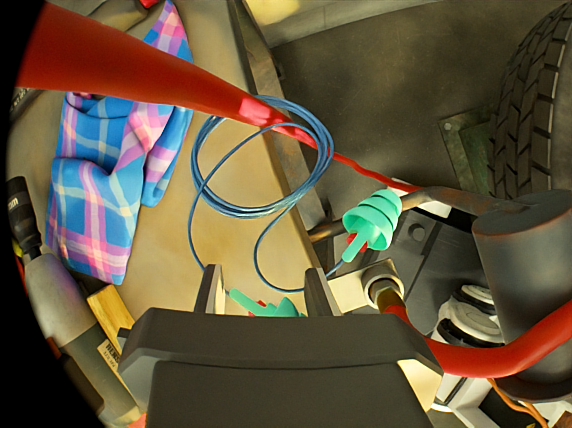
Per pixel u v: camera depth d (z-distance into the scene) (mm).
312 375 91
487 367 139
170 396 65
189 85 97
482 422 458
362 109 1161
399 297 249
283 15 889
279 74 1078
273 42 1061
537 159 446
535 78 471
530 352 130
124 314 221
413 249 981
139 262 233
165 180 231
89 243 211
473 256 1058
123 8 194
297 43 1118
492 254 154
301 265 258
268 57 878
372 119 1167
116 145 213
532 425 406
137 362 74
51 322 148
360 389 89
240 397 75
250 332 100
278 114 248
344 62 1147
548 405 377
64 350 147
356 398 85
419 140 1196
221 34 243
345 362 98
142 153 207
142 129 211
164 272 237
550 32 481
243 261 250
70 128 200
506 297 155
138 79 67
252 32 678
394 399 87
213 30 242
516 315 154
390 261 309
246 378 83
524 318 150
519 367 132
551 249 140
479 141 1090
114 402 162
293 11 890
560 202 156
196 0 237
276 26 945
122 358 76
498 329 589
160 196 229
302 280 259
